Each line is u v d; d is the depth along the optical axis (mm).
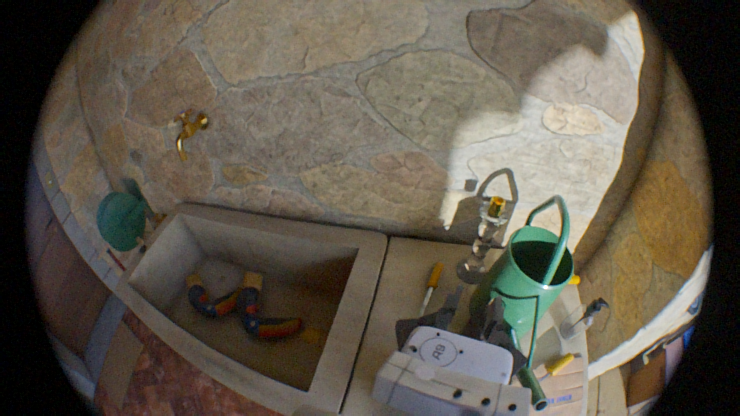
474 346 177
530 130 403
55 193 505
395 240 652
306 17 348
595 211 459
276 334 680
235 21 358
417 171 537
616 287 389
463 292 518
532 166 443
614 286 401
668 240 201
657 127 220
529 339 402
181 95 515
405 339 206
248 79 462
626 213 390
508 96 370
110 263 1122
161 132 638
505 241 607
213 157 662
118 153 811
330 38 374
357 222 692
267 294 831
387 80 414
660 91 160
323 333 719
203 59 436
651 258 260
